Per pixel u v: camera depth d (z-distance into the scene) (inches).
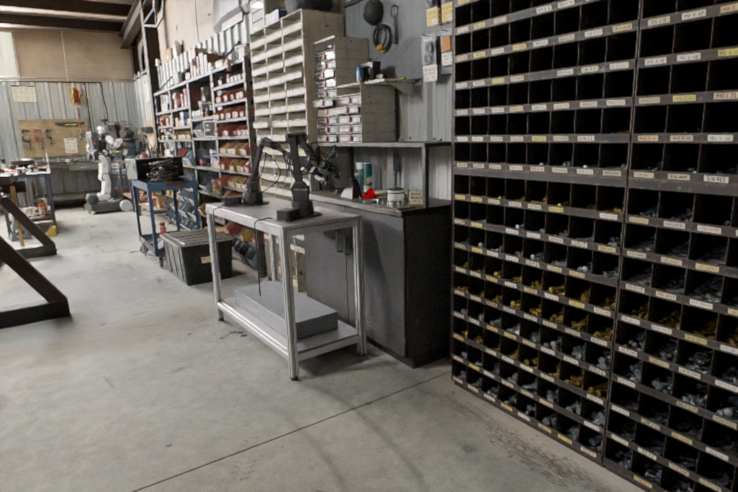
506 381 85.80
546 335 79.60
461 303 96.18
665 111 65.25
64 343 124.20
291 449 79.90
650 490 66.43
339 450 79.32
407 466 75.02
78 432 85.84
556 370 81.23
